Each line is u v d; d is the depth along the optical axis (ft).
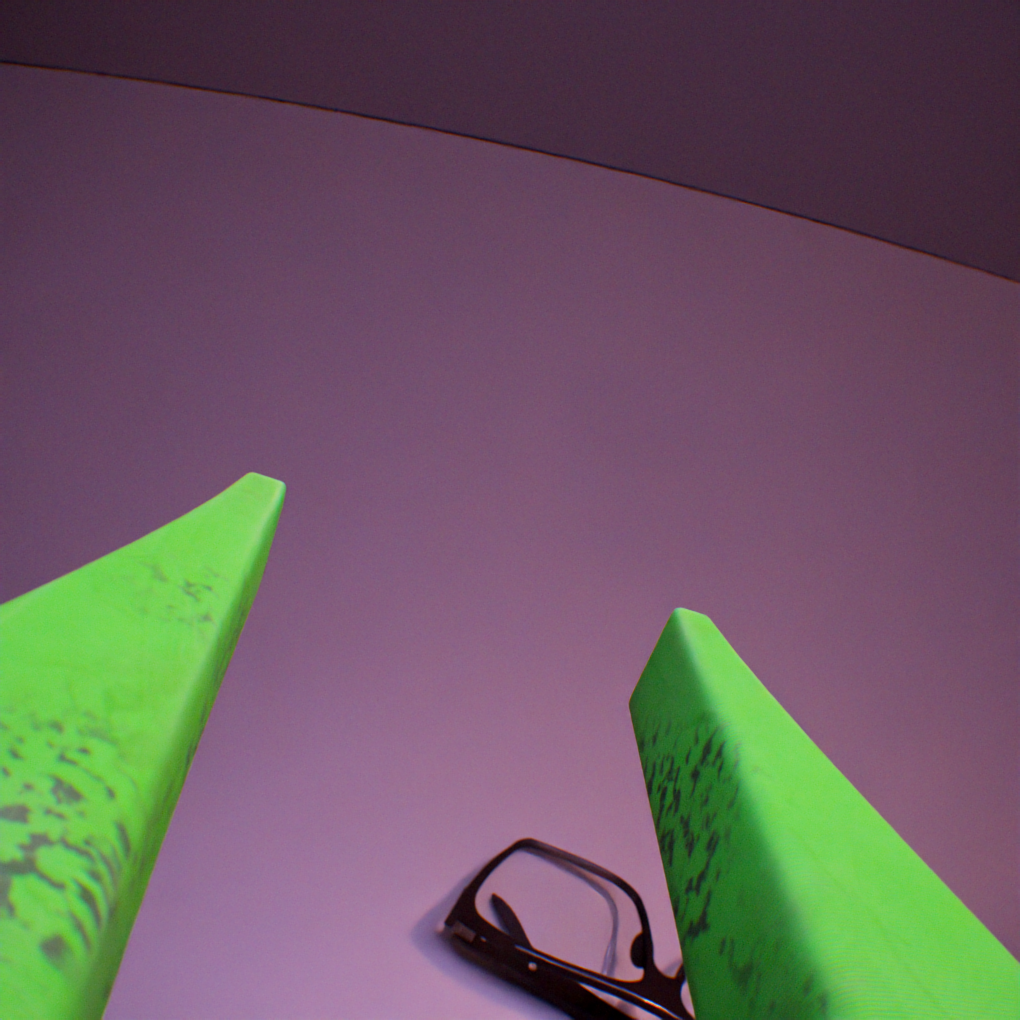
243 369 1.671
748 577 1.642
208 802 1.207
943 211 2.380
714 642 0.307
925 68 2.093
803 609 1.627
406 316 1.845
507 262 2.016
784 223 2.381
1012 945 1.320
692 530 1.678
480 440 1.693
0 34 2.062
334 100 2.225
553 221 2.146
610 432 1.777
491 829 1.275
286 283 1.829
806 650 1.575
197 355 1.667
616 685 1.456
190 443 1.548
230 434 1.578
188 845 1.167
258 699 1.311
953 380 2.146
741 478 1.783
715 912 0.229
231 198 1.955
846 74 2.123
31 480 1.434
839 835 0.225
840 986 0.176
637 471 1.733
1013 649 1.683
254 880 1.161
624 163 2.336
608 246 2.134
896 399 2.045
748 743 0.253
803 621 1.611
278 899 1.153
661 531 1.660
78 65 2.136
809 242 2.354
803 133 2.247
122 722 0.173
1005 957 0.198
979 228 2.409
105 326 1.661
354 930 1.152
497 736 1.361
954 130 2.206
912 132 2.221
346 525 1.522
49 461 1.463
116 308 1.693
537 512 1.624
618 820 1.323
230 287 1.790
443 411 1.715
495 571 1.533
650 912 1.250
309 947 1.126
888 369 2.105
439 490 1.606
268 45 2.116
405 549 1.520
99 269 1.745
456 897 1.208
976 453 2.002
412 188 2.108
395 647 1.411
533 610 1.505
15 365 1.562
